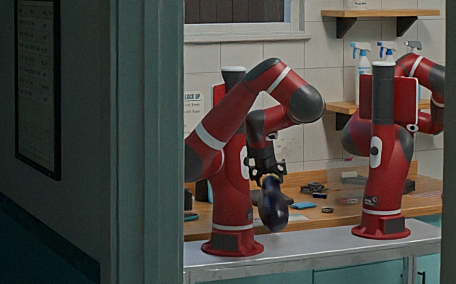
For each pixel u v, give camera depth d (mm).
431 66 3964
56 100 2227
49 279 2329
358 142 3758
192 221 3799
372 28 4610
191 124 4274
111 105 1919
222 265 3291
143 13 1925
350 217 3858
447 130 1034
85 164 2093
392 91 3622
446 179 1035
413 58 3996
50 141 2279
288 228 3755
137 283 1938
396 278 3988
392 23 4652
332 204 4068
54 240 2272
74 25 2148
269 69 3161
